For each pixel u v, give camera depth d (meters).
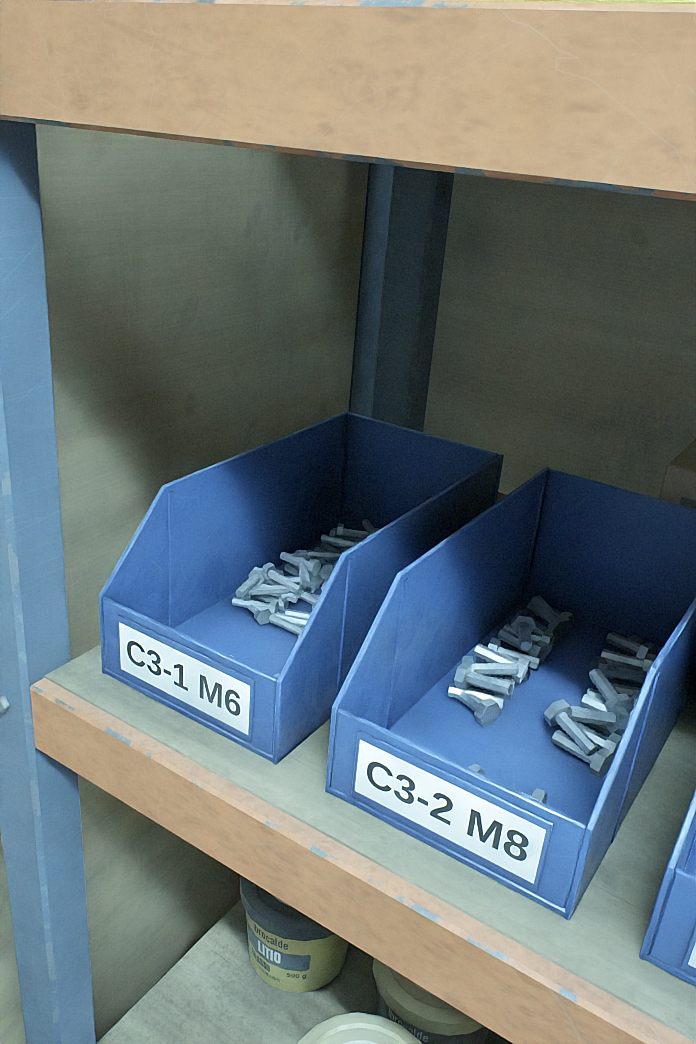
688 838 0.351
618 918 0.375
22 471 0.444
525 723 0.485
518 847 0.373
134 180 0.564
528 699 0.505
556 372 0.783
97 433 0.602
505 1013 0.364
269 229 0.690
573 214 0.732
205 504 0.535
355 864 0.392
